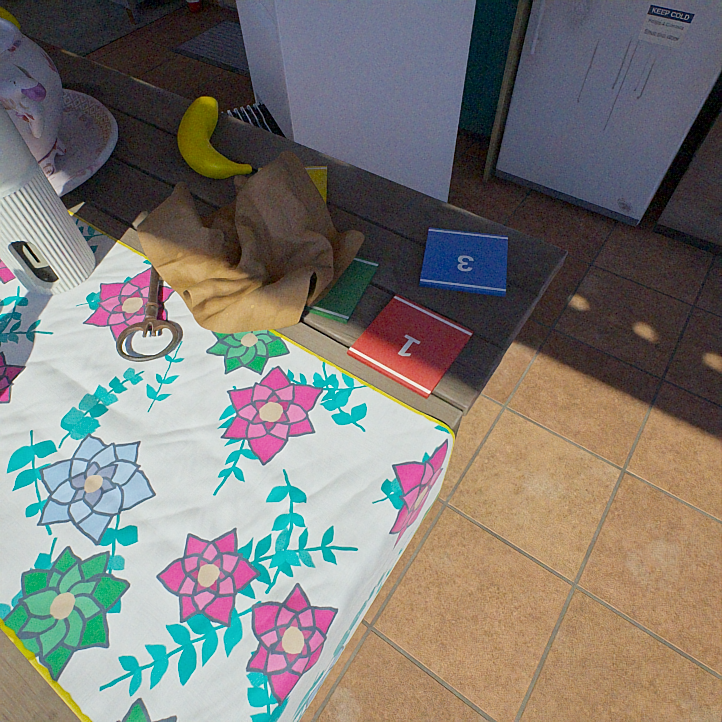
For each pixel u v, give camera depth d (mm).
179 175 662
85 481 422
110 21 2660
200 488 416
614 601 1032
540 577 1061
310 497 409
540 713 929
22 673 345
